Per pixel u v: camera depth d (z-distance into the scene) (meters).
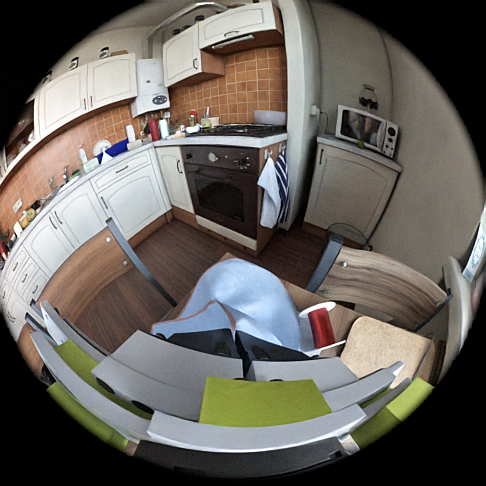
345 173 0.867
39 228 0.420
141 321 0.820
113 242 0.303
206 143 0.774
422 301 0.139
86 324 0.692
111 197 0.946
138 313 0.861
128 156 0.919
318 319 0.156
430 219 0.270
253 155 0.691
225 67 0.810
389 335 0.131
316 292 0.276
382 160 0.628
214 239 1.386
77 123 0.623
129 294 0.967
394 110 0.525
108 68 0.401
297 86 0.595
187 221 1.526
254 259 1.205
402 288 0.180
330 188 1.003
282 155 0.853
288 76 0.571
